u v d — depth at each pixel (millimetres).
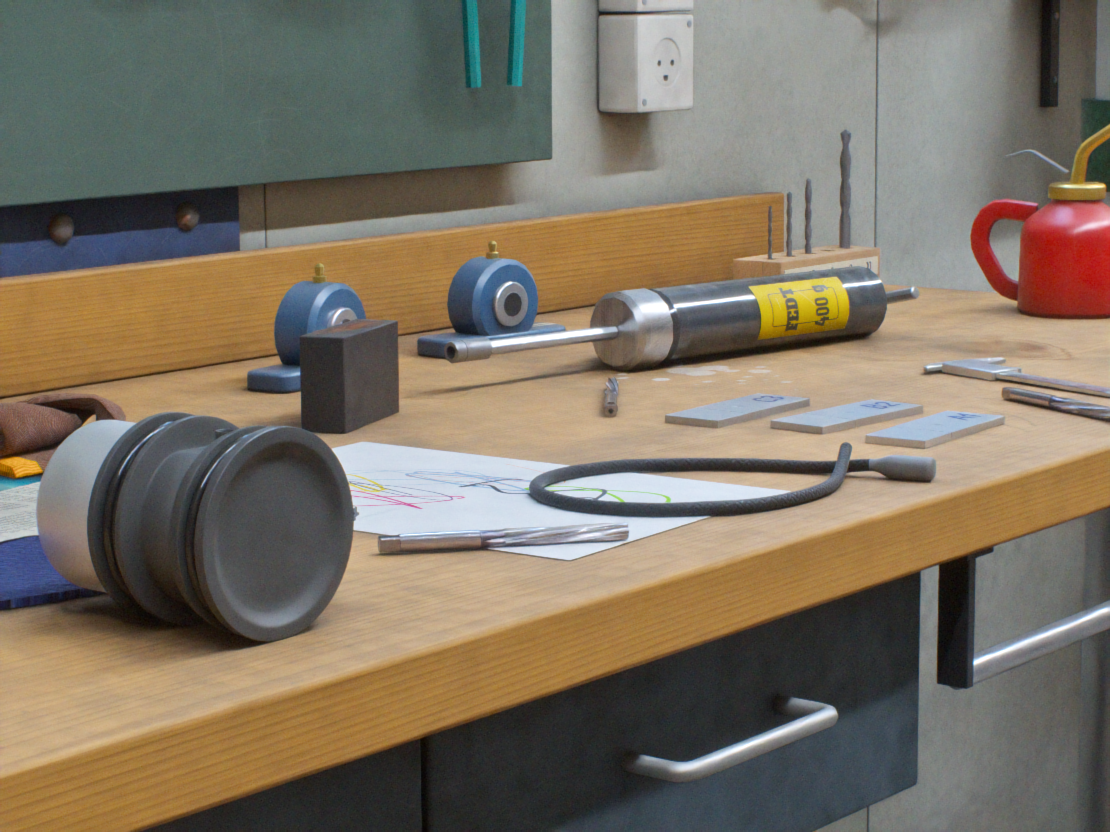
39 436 1515
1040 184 2943
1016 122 2887
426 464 1521
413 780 1147
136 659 1082
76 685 1041
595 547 1290
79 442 1147
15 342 1790
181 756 995
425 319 2117
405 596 1192
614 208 2336
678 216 2373
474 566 1253
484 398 1773
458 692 1119
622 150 2338
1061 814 3128
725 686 1329
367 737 1076
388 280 2078
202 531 1071
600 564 1256
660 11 2292
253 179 1942
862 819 2768
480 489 1443
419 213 2135
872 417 1656
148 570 1113
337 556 1136
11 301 1784
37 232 1815
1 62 1749
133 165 1849
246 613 1097
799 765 1390
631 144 2347
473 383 1841
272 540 1108
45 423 1520
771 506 1380
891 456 1465
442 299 2131
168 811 992
